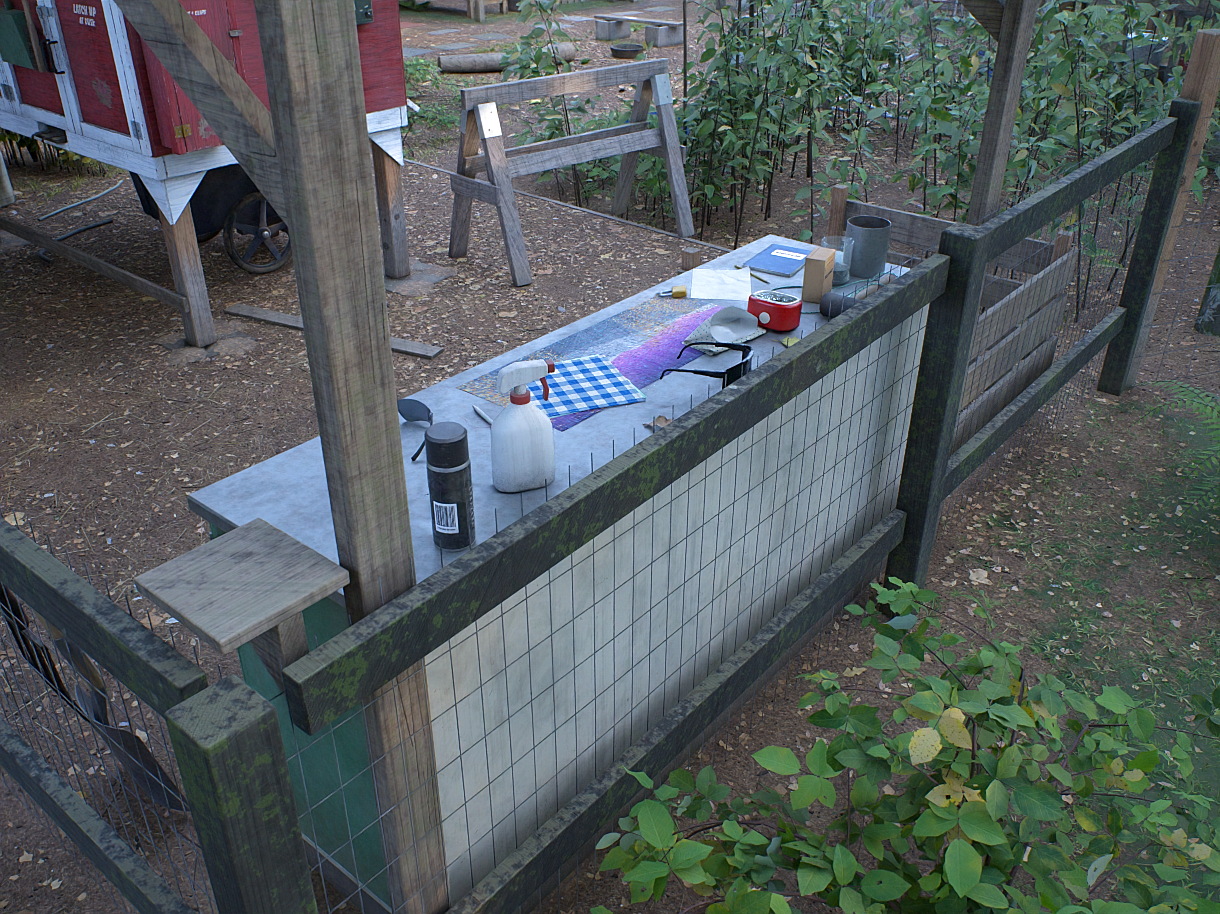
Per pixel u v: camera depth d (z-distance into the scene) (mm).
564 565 1774
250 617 1233
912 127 5558
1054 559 3137
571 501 1535
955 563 3115
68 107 4166
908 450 2648
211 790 1117
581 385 2167
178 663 1244
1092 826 1648
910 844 2237
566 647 1863
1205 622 2887
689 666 2275
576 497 1544
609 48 10894
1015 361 3457
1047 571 3084
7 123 4619
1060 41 4554
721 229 6317
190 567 1317
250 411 3904
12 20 4089
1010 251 3740
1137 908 1547
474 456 1920
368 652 1294
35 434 3740
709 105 5929
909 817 1687
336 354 1181
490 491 1817
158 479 3480
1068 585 3017
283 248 5475
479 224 5845
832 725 1599
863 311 2109
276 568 1316
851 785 2376
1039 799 1565
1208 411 3081
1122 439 3777
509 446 1764
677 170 5572
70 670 2684
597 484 1574
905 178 6834
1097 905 1581
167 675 1226
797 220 6315
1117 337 3990
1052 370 3446
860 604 2940
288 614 1259
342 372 1196
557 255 5408
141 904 1746
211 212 4907
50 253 5380
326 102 1066
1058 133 4738
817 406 2351
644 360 2279
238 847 1162
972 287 2402
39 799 1947
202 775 1117
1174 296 5120
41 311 4720
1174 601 2962
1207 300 4674
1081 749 1768
